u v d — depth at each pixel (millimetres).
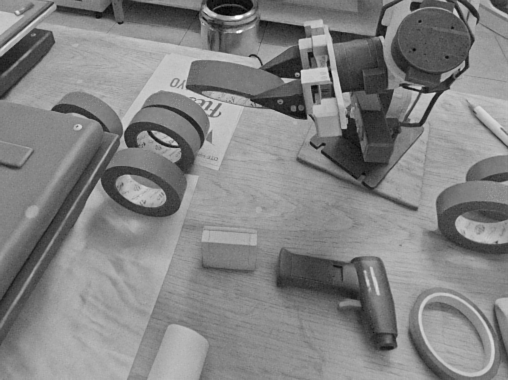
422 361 455
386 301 470
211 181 641
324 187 635
